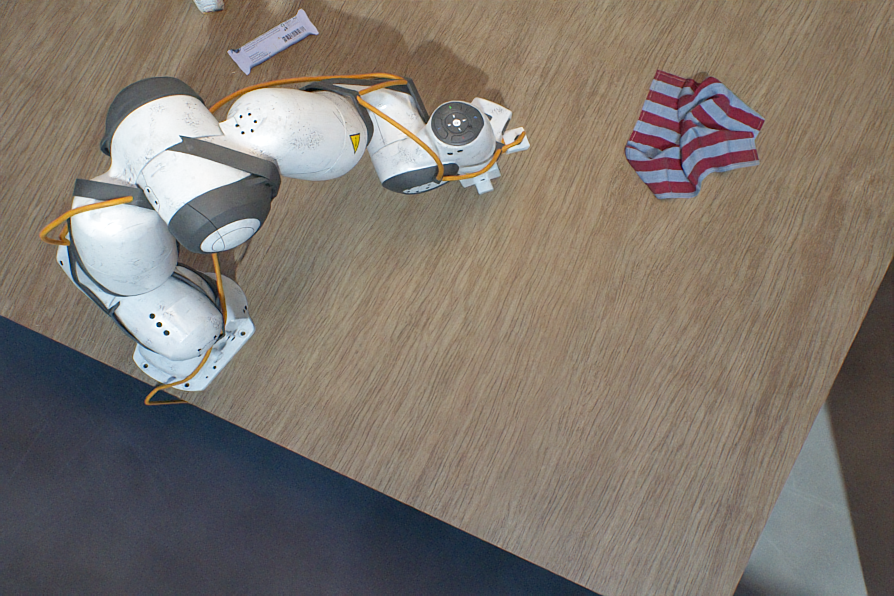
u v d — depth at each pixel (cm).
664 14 162.5
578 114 159.6
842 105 159.9
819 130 159.2
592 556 148.1
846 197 157.4
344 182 157.7
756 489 149.8
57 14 162.4
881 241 156.2
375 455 150.6
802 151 158.7
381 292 154.7
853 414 235.1
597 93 160.2
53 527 230.5
